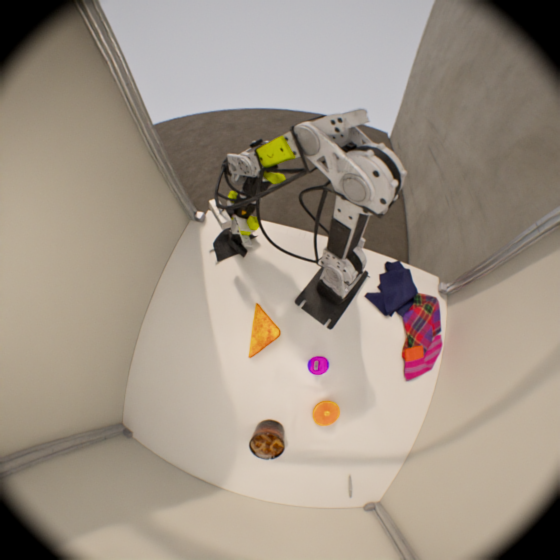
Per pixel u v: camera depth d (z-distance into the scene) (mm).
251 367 485
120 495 116
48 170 104
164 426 412
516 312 178
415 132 1307
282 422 429
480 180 512
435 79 566
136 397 441
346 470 352
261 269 577
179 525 119
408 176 1626
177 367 484
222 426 424
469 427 188
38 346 137
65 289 223
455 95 441
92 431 238
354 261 377
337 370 474
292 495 322
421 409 401
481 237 571
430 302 490
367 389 448
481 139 393
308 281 560
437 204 1058
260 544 122
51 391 146
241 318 530
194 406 444
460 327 407
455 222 828
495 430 111
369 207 215
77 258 247
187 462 366
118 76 108
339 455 378
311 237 613
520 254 178
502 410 122
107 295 365
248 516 221
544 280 103
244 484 343
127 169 306
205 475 350
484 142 379
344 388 455
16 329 89
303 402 448
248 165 323
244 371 481
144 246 471
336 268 380
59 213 167
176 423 420
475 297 363
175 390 459
